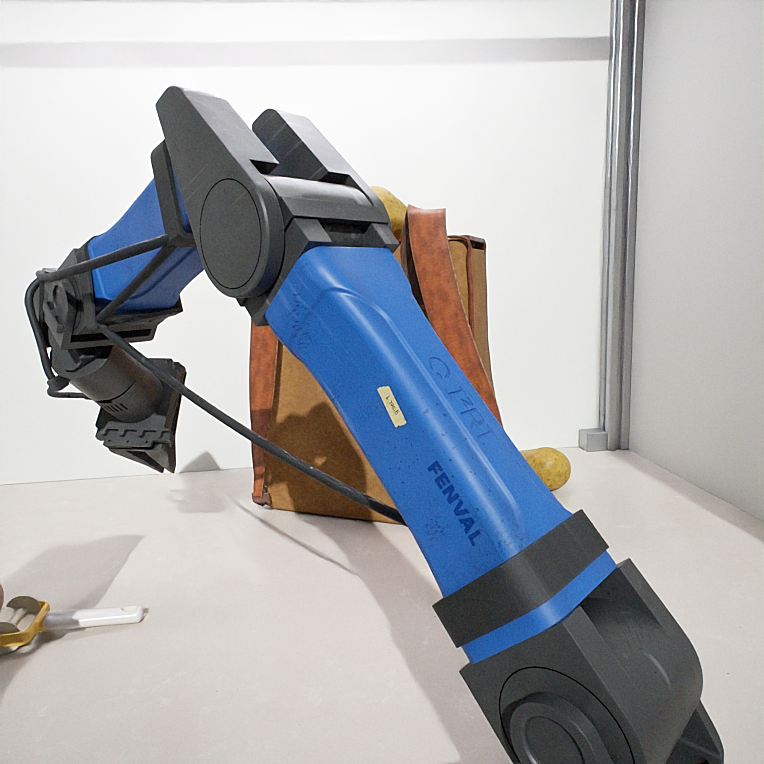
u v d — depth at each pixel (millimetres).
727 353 817
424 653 523
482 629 240
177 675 509
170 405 612
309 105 995
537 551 234
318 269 279
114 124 976
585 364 1111
